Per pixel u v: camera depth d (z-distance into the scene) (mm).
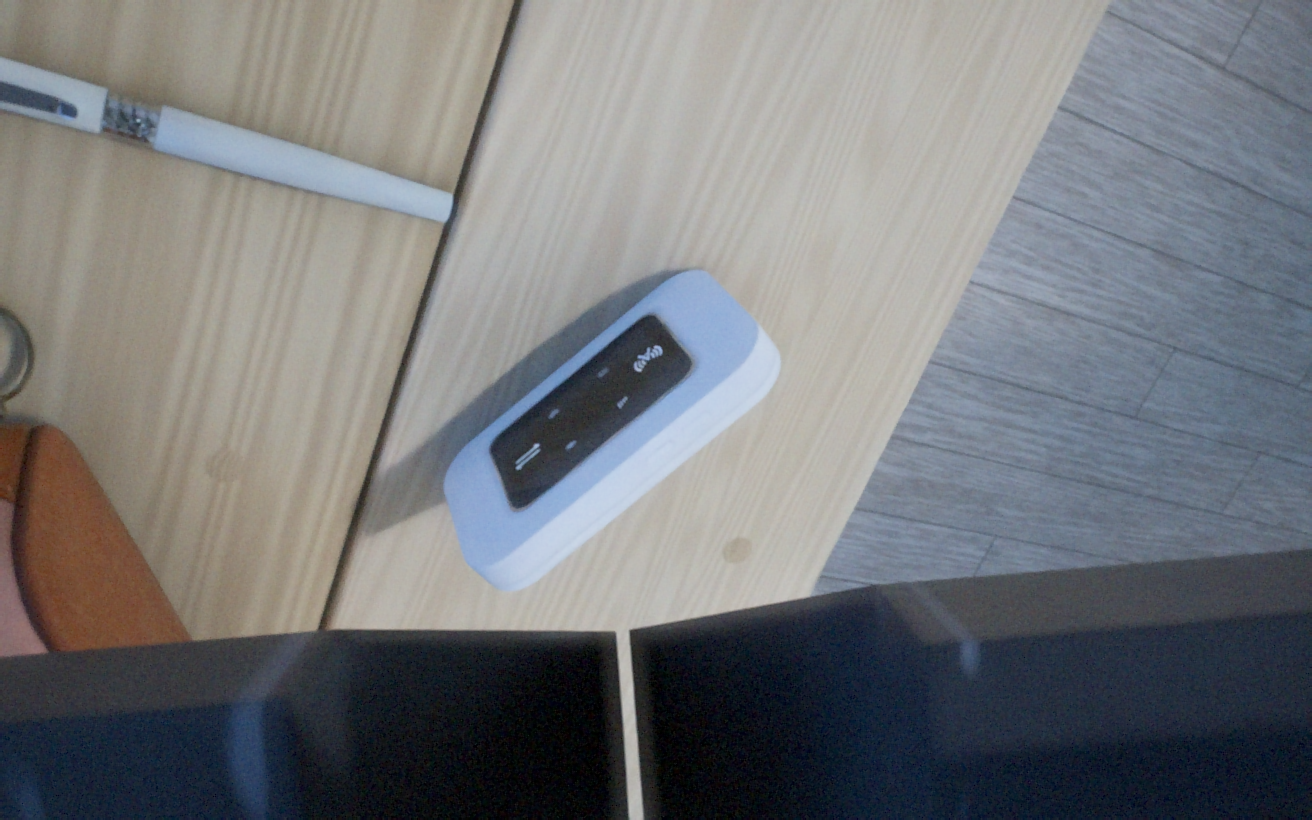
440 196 287
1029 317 1336
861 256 343
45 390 286
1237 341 1464
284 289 293
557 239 310
